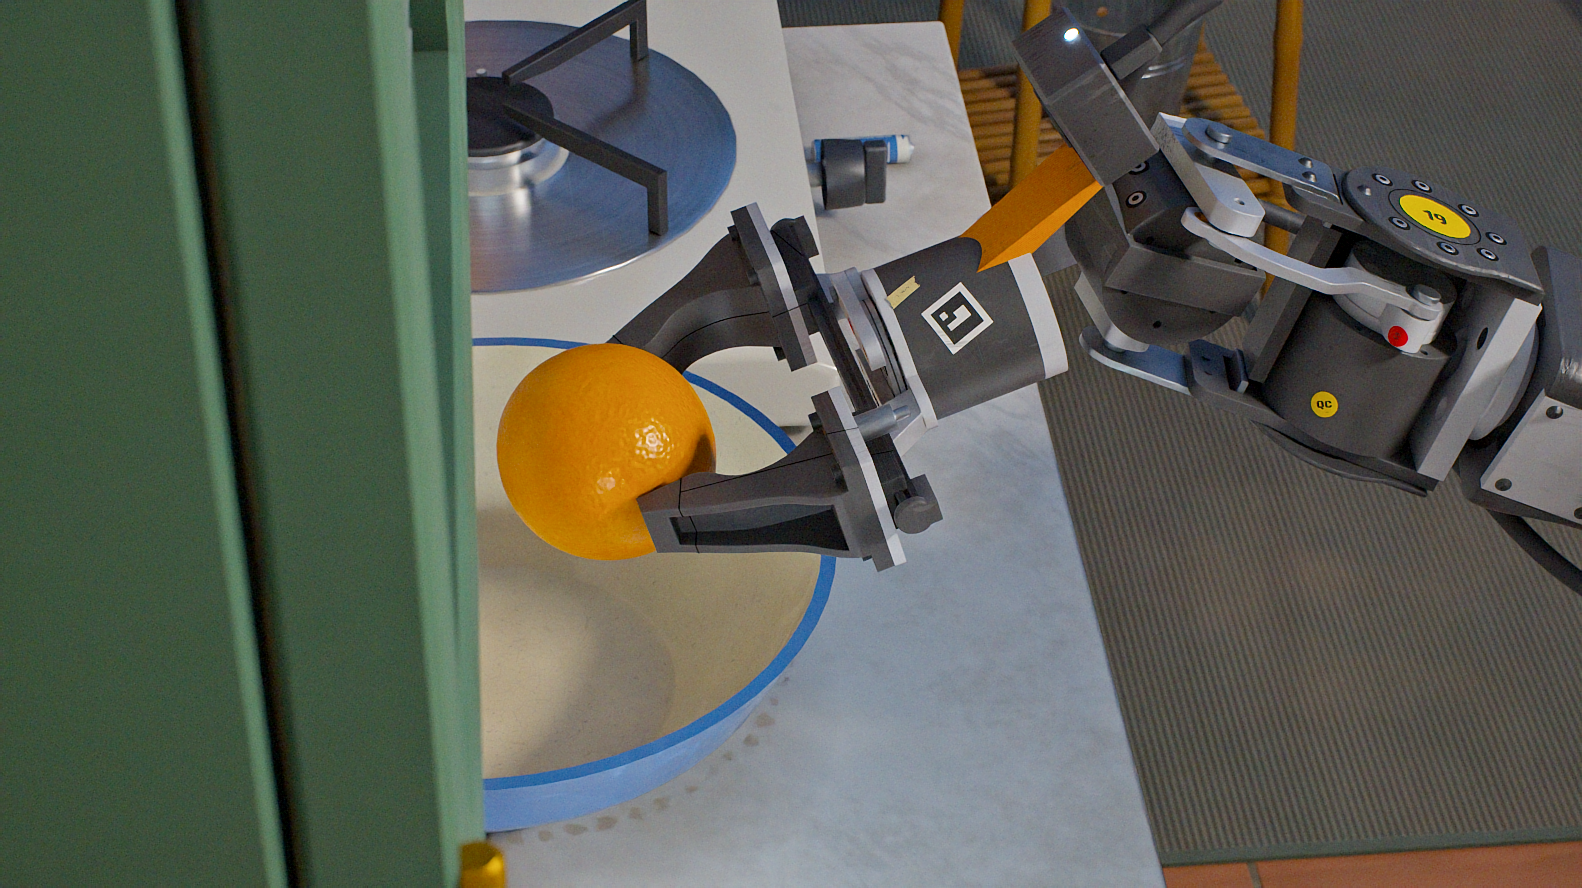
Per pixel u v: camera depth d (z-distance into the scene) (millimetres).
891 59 1660
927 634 1300
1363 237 1107
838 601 1316
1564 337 1063
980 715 1262
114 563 333
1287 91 2777
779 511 1036
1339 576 2662
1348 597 2641
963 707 1266
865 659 1288
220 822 357
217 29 298
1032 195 1058
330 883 367
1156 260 1053
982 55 3328
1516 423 1080
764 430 1268
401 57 327
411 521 336
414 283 330
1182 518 2722
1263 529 2711
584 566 1308
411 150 341
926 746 1248
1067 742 1250
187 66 308
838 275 1082
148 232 308
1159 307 1071
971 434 1406
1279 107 2788
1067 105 1013
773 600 1240
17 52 295
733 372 1365
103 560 333
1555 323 1070
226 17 297
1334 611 2627
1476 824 2431
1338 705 2536
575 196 1452
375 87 303
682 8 1589
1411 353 1069
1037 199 1055
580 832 1209
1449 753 2493
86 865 359
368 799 360
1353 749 2496
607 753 1226
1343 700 2541
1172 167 1068
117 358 317
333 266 315
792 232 1138
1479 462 1094
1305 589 2649
